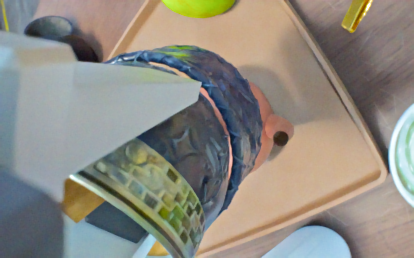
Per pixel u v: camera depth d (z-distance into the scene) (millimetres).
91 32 554
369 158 281
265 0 319
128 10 473
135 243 96
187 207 114
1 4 3419
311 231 310
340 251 291
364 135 263
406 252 271
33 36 575
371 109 276
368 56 268
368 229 296
